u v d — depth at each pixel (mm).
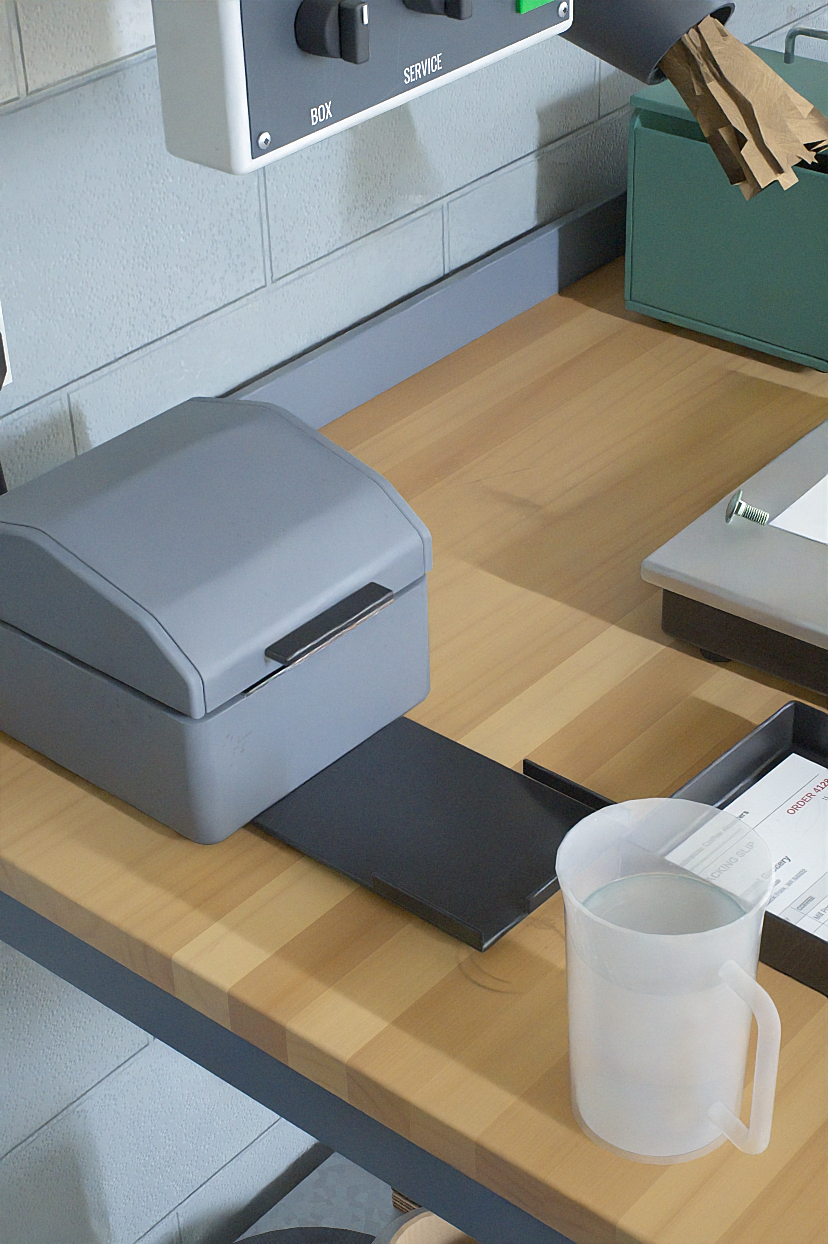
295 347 1650
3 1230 1743
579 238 1849
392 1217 1969
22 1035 1678
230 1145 1960
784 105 1360
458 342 1765
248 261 1576
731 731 1327
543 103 1790
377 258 1690
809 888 1192
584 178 1873
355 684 1285
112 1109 1802
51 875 1233
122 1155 1835
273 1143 2016
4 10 1328
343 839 1235
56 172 1405
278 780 1260
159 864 1239
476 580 1478
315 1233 1880
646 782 1288
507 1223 1092
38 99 1373
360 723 1303
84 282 1457
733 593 1332
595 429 1650
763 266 1682
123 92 1426
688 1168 1039
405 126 1662
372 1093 1102
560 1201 1035
